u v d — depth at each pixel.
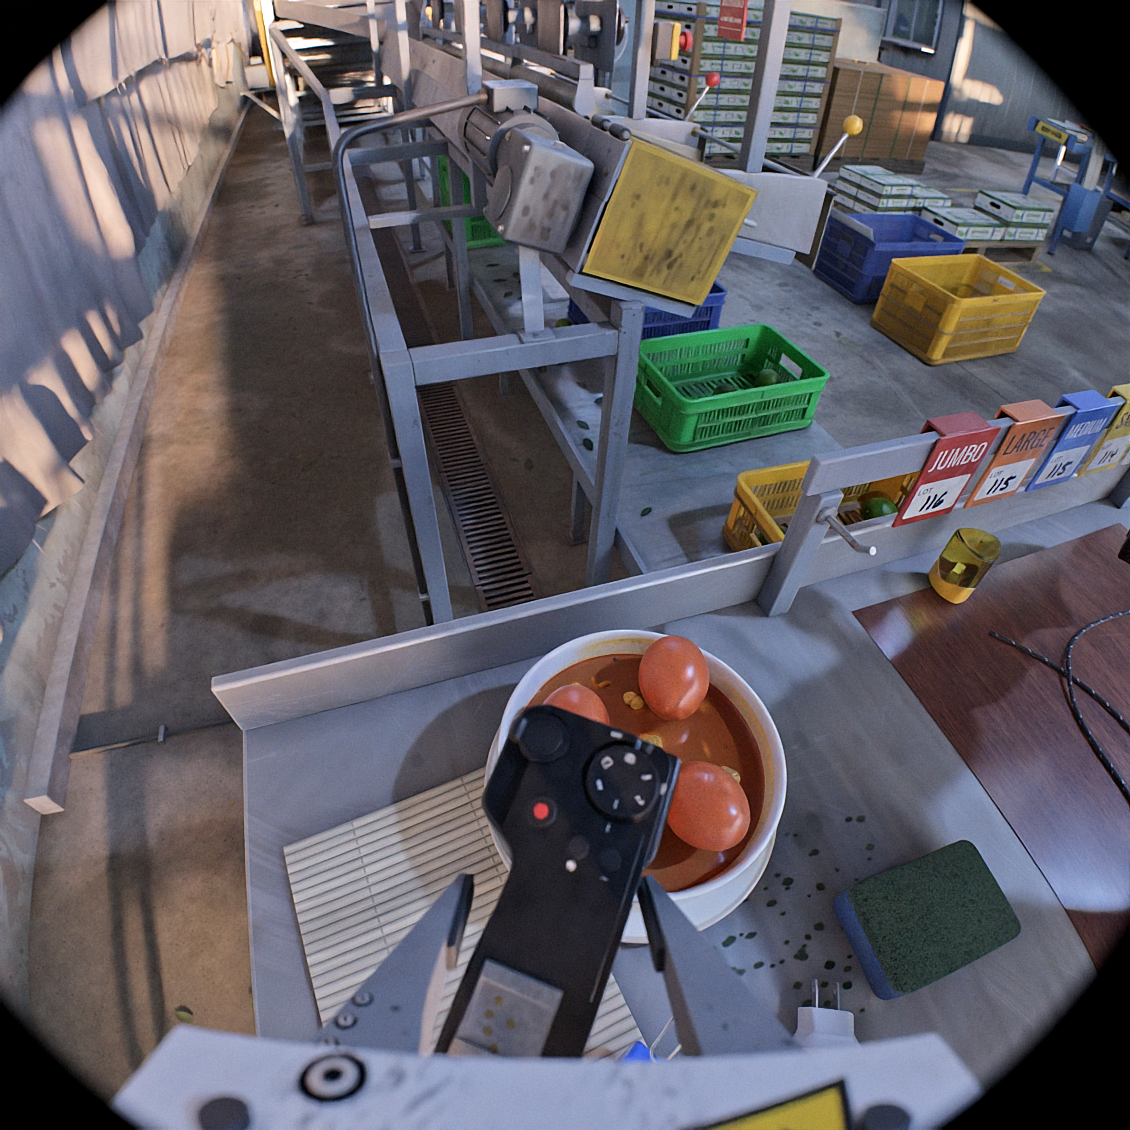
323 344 2.514
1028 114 6.181
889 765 0.418
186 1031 0.066
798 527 0.444
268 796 0.403
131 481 1.903
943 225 3.215
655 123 1.246
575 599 0.447
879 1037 0.302
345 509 1.809
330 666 0.411
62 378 1.510
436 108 0.821
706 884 0.301
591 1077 0.063
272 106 7.029
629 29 4.422
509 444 2.034
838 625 0.505
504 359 0.881
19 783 1.109
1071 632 0.495
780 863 0.374
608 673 0.410
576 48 1.436
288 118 3.158
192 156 3.590
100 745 1.259
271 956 0.334
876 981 0.312
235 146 5.307
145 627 1.501
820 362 2.439
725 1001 0.099
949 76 5.686
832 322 2.701
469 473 1.930
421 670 0.447
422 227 3.517
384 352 0.860
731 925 0.349
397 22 1.716
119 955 0.984
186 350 2.507
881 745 0.429
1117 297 3.247
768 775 0.354
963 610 0.514
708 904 0.341
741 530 1.189
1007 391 2.339
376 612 1.543
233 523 1.766
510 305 2.022
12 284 1.286
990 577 0.541
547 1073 0.064
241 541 1.715
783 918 0.351
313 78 2.654
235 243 3.419
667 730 0.381
